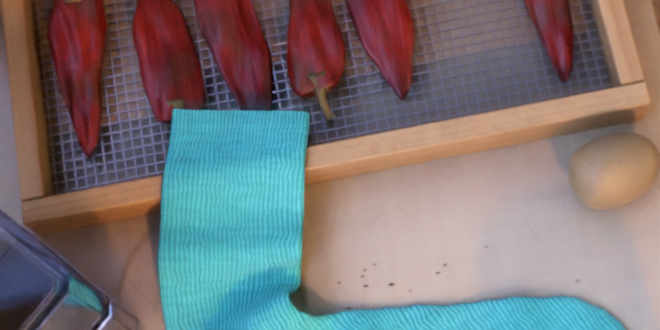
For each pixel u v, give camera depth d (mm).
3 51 738
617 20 679
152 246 694
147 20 717
